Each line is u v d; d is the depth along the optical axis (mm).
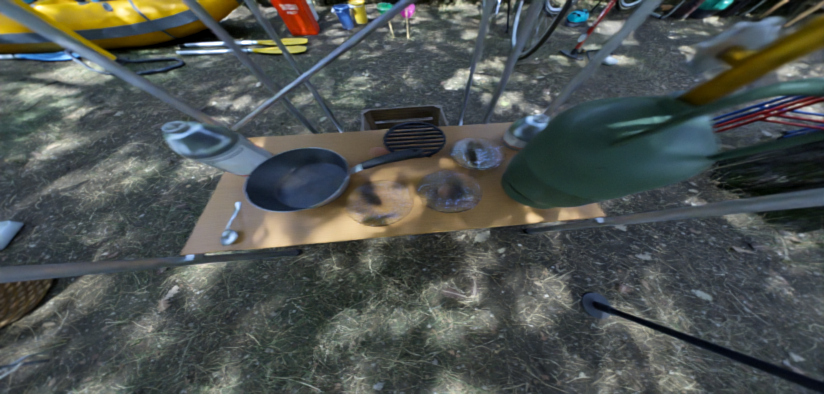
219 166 308
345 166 355
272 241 305
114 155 795
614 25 1634
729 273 557
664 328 360
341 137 436
